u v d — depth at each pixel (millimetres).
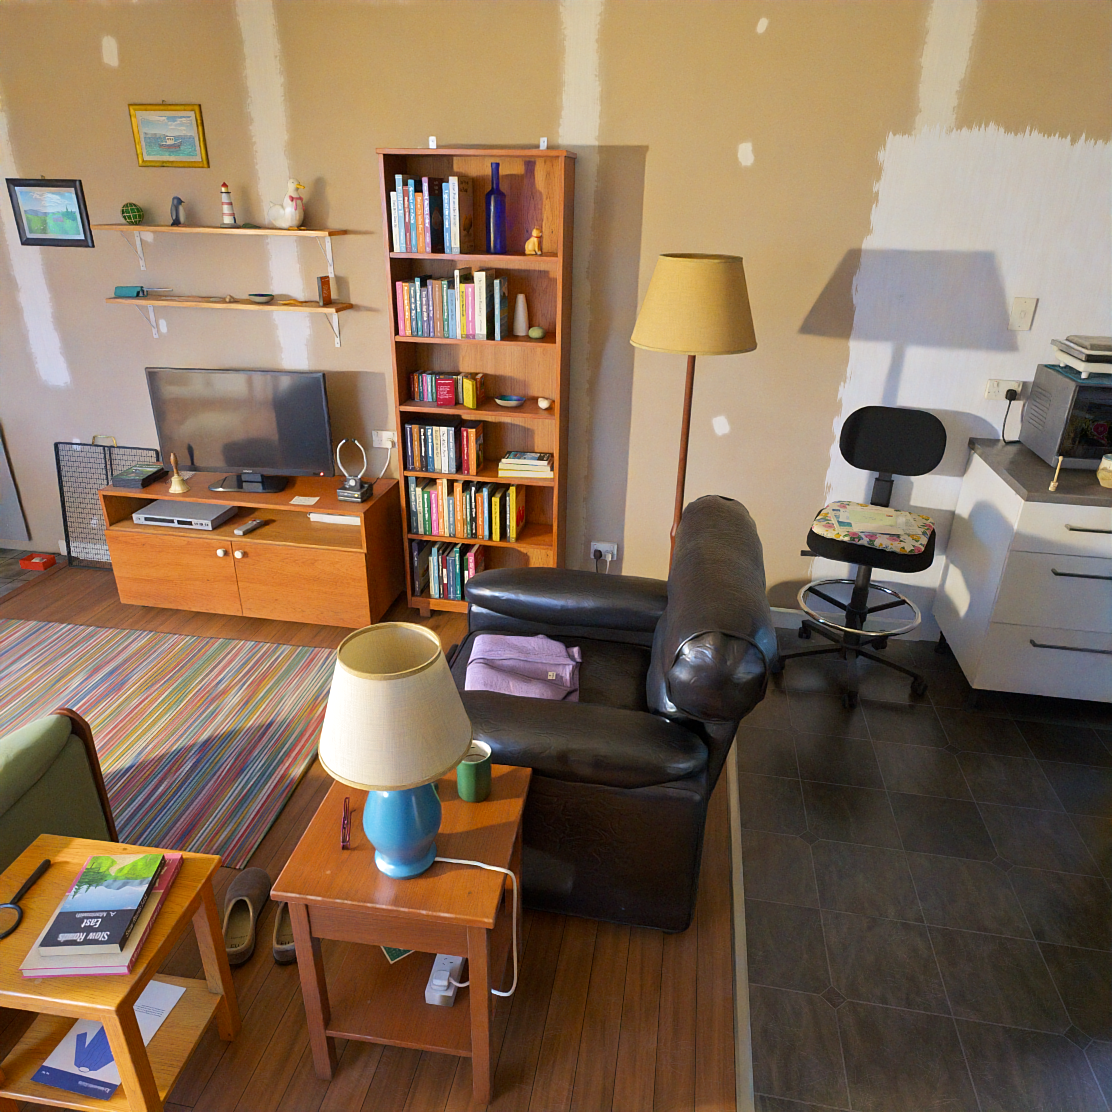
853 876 2245
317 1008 1615
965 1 2545
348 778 1319
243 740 2739
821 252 2907
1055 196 2714
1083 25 2518
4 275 3502
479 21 2800
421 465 3261
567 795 1863
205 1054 1756
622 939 2044
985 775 2647
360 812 1656
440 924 1475
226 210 3120
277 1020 1830
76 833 1926
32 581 3788
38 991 1344
